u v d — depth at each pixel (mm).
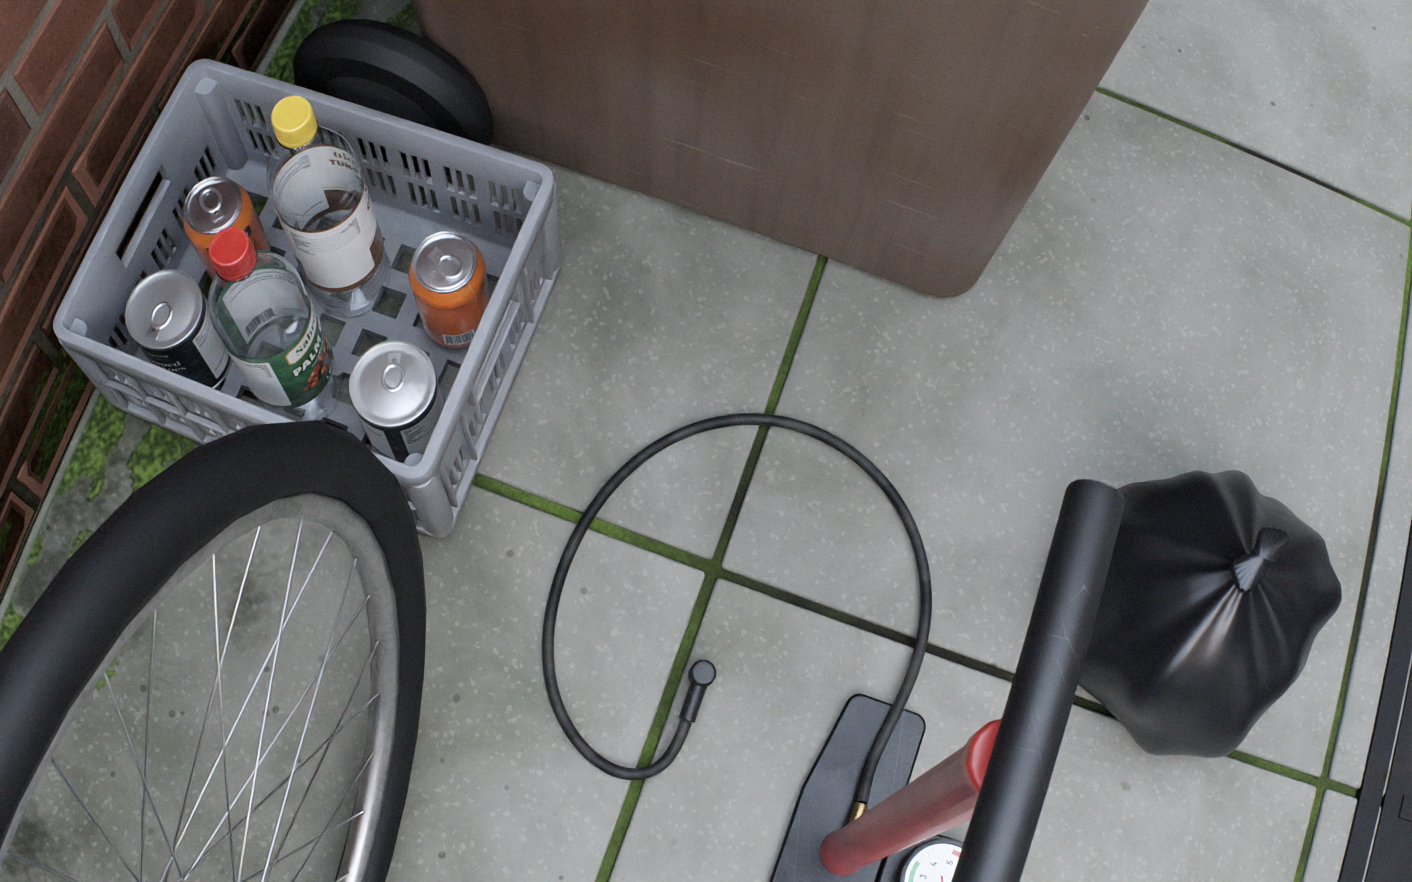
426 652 1231
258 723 1203
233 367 1295
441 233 1220
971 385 1334
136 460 1273
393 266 1341
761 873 1182
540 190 1188
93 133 1137
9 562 1218
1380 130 1459
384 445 1215
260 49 1399
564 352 1327
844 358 1337
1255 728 1238
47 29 1005
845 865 1108
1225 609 1077
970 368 1340
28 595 1227
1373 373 1360
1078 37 913
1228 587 1075
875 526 1286
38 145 1054
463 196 1279
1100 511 653
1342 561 1294
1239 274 1388
